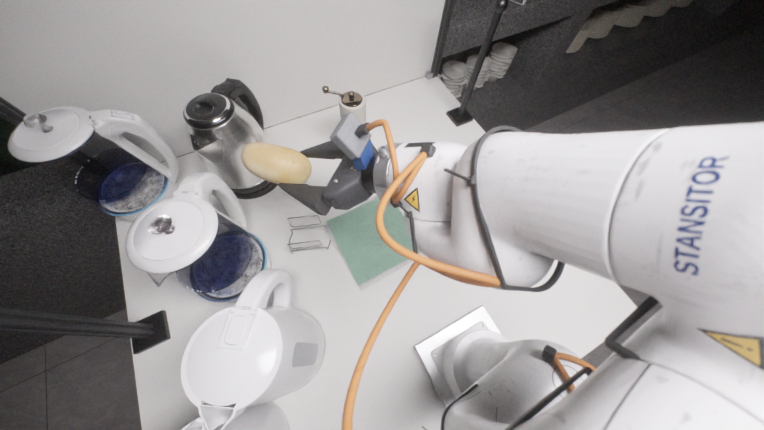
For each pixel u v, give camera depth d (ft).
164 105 1.985
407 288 1.971
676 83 7.563
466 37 3.242
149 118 2.009
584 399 0.409
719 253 0.295
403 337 1.827
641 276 0.379
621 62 6.047
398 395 1.681
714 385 0.348
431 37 2.611
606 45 5.914
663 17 6.533
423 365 1.748
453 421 0.764
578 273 2.084
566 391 0.875
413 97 2.836
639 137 0.406
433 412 1.652
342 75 2.487
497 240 0.622
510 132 0.660
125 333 1.545
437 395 1.692
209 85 2.019
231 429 1.167
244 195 2.177
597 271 0.450
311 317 1.750
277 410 1.575
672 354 0.399
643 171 0.362
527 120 6.108
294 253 2.043
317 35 2.095
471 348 1.529
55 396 3.832
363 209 2.218
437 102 2.821
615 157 0.402
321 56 2.246
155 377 1.661
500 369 0.978
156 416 1.578
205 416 1.021
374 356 1.769
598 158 0.422
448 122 2.705
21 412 3.737
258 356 1.068
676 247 0.326
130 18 1.536
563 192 0.448
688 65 7.955
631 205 0.364
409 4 2.241
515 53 4.775
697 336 0.379
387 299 1.930
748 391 0.334
